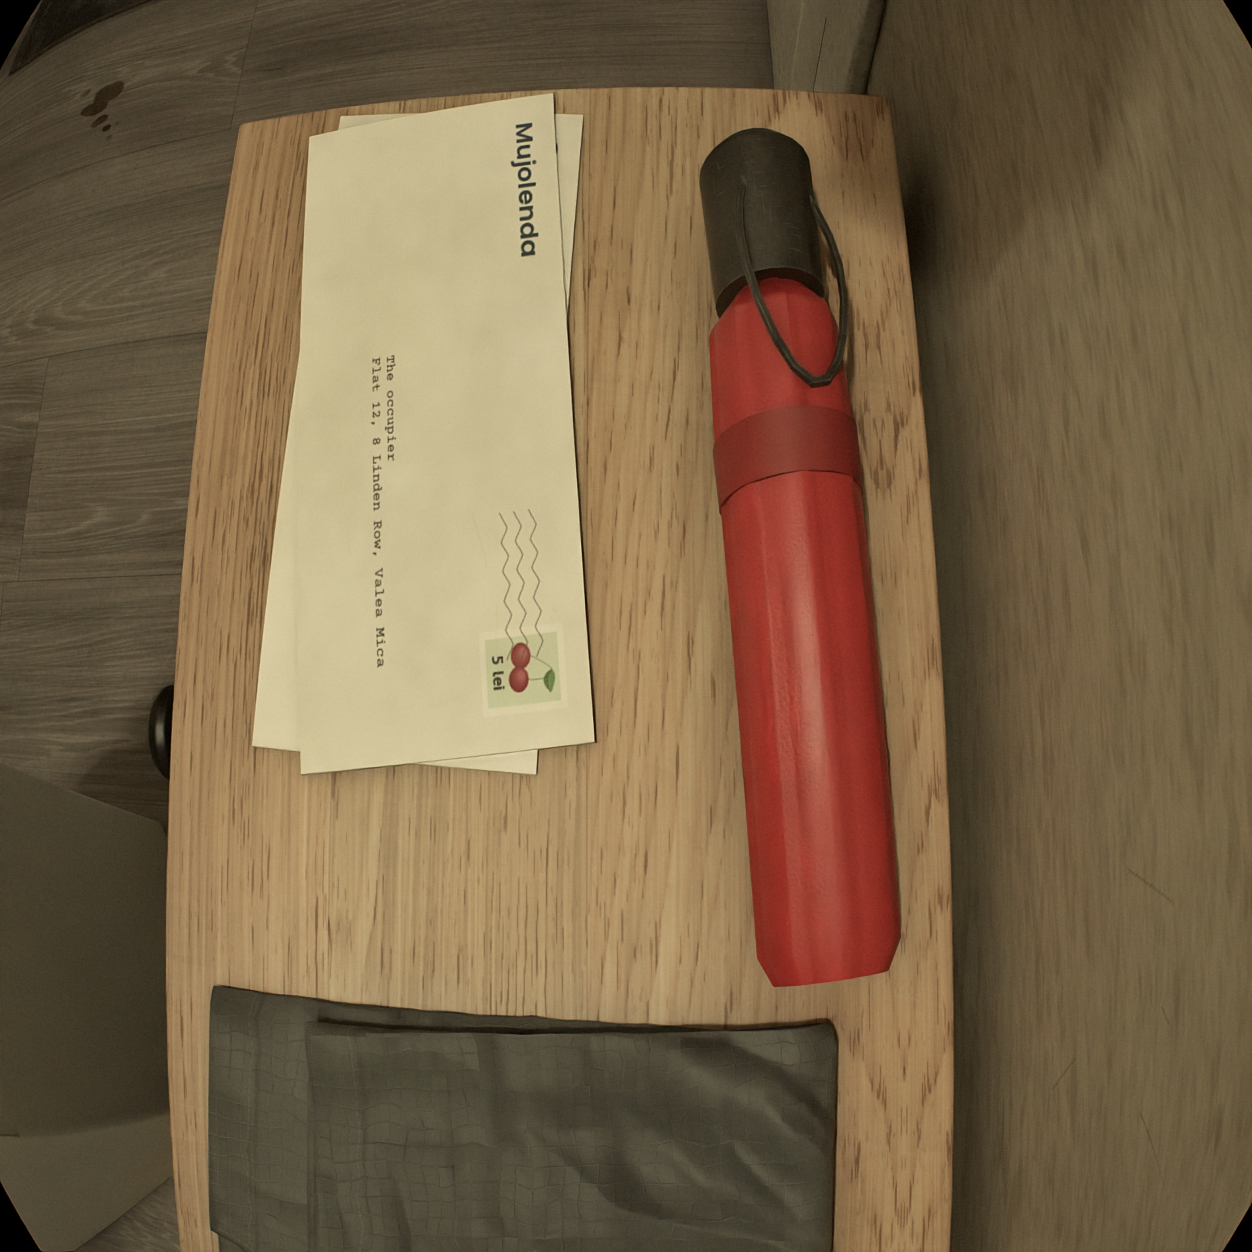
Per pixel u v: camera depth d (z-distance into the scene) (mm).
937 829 370
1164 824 238
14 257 966
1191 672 225
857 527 347
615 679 381
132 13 1030
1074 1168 278
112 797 852
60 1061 473
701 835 370
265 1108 347
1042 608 329
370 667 378
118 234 964
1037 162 312
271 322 410
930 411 462
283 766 376
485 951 363
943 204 425
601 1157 340
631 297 410
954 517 429
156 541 898
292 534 391
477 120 423
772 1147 334
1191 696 225
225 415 403
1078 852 295
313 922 365
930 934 363
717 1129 339
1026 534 343
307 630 381
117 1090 524
